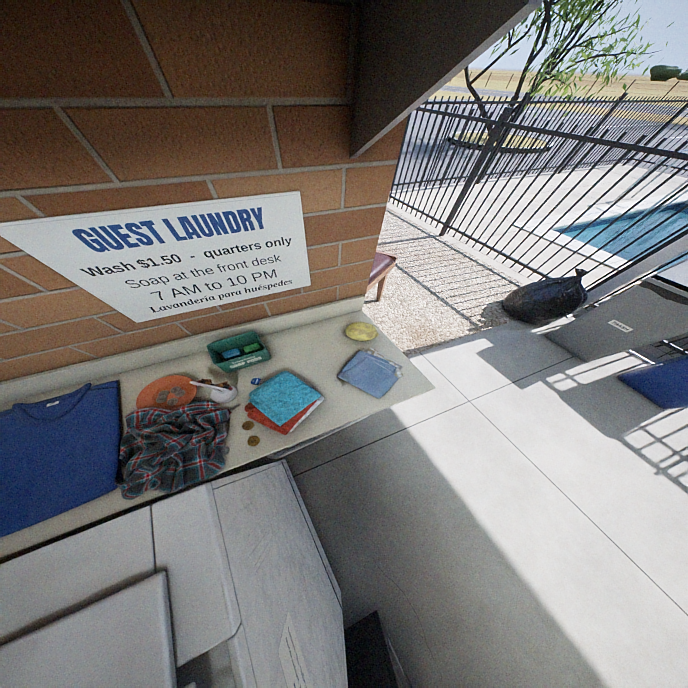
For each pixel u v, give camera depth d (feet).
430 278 7.527
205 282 1.445
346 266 1.814
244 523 1.577
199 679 0.977
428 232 9.621
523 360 5.491
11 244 0.941
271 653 1.172
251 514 1.739
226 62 0.734
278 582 1.599
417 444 4.207
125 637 0.968
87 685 0.892
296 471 3.879
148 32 0.641
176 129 0.824
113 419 1.622
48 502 1.320
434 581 3.091
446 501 3.665
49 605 1.058
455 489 3.773
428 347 5.671
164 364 1.973
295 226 1.327
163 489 1.356
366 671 2.153
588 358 5.395
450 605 2.957
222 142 0.900
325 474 3.862
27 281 1.084
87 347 1.581
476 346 5.731
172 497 1.331
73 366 1.659
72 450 1.498
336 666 1.769
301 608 1.719
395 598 2.983
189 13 0.638
